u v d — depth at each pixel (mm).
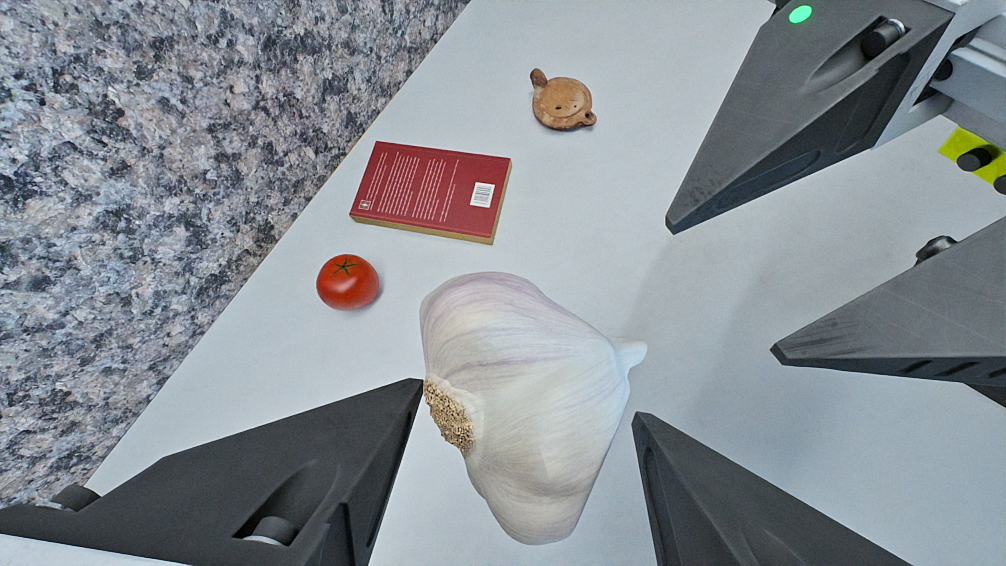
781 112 96
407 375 433
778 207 445
